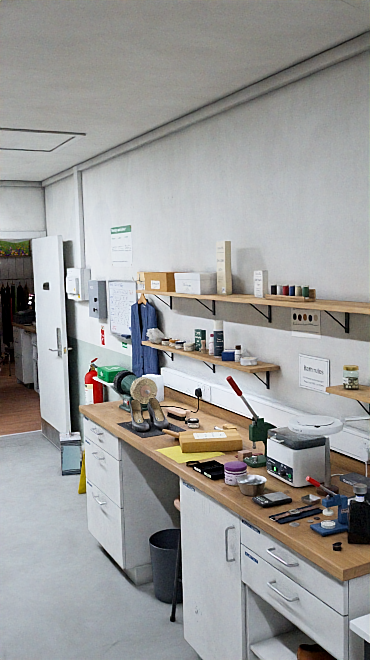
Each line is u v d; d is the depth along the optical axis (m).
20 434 6.793
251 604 2.411
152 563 3.420
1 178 6.244
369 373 2.548
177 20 2.220
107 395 5.318
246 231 3.271
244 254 3.303
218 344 3.365
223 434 3.083
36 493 5.048
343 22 2.281
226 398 3.483
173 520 3.675
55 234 6.351
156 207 4.212
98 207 5.197
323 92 2.675
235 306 3.417
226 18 2.214
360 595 1.904
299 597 2.074
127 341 4.835
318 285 2.791
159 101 3.355
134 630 3.148
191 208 3.781
